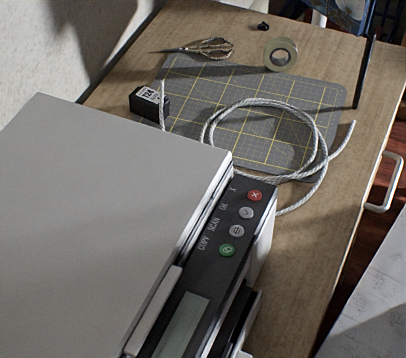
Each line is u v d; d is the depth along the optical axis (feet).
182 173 2.313
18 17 2.704
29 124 2.484
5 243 2.116
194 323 2.049
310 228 2.809
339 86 3.412
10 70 2.766
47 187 2.274
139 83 3.450
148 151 2.386
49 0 2.875
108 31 3.474
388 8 7.010
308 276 2.648
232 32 3.741
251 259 2.356
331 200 2.911
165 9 3.897
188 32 3.744
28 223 2.170
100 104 3.343
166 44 3.671
